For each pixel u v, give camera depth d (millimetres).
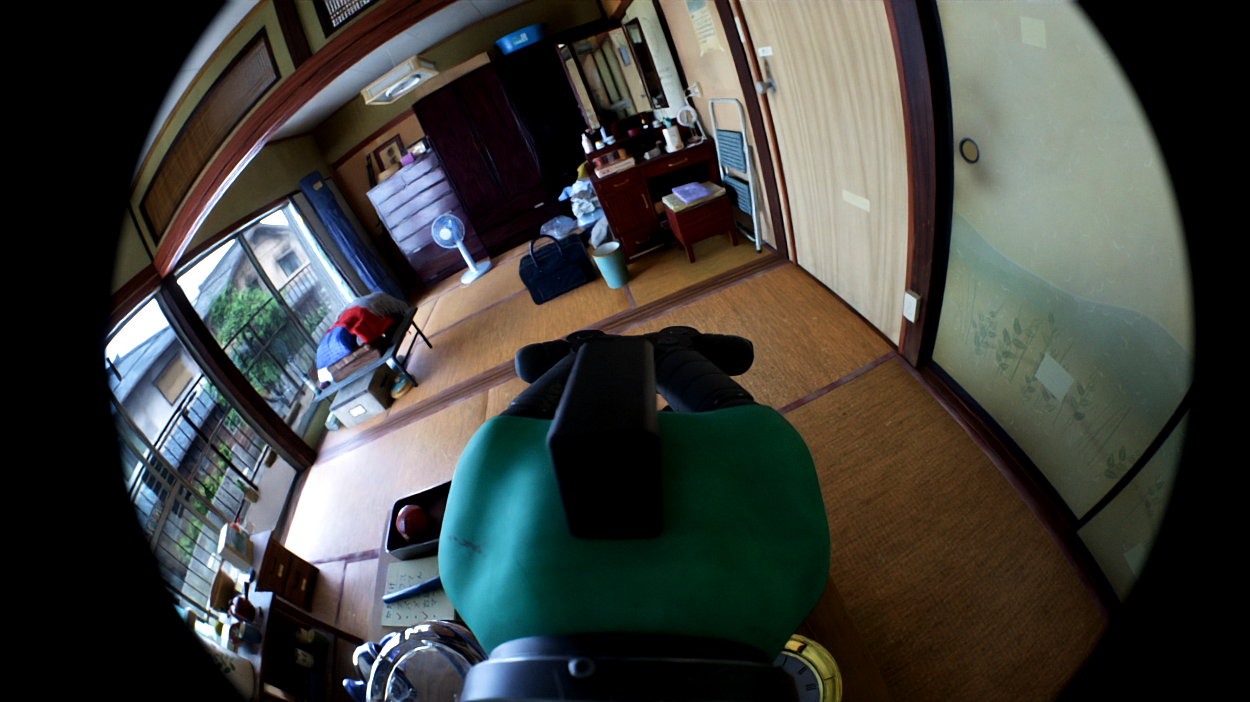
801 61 1035
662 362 130
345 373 2000
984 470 811
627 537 54
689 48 1783
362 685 216
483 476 73
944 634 550
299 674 583
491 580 54
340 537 1375
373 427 2048
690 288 2045
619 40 1945
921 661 528
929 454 938
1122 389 370
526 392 109
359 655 232
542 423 84
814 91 1072
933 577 677
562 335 2099
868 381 1228
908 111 724
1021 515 653
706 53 1639
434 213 3406
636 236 2409
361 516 1460
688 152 2156
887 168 941
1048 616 407
